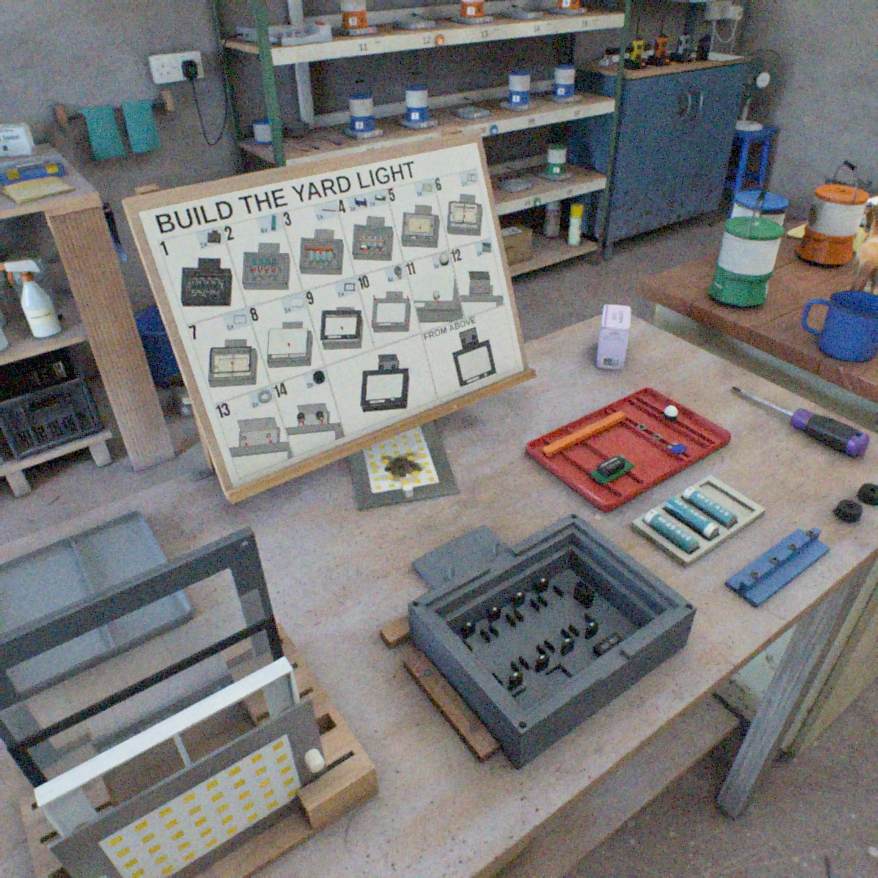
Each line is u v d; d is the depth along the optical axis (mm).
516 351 951
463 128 2776
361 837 537
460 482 881
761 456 912
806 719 1332
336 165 782
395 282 841
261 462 784
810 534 762
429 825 544
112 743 577
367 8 2723
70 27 2201
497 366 938
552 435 941
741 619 700
